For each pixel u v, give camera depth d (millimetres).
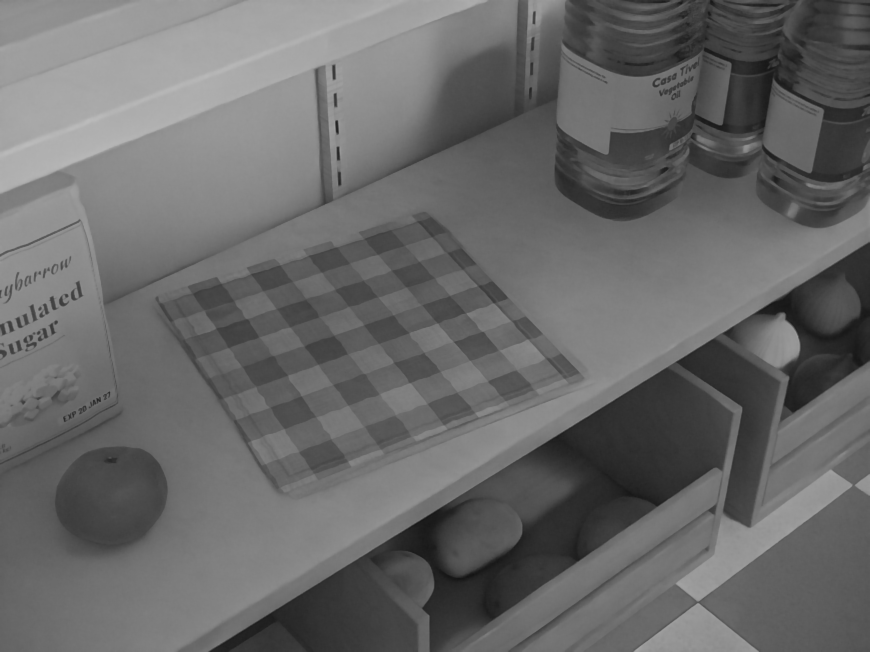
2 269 849
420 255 1120
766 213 1170
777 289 1102
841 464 1406
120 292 1101
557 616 1213
